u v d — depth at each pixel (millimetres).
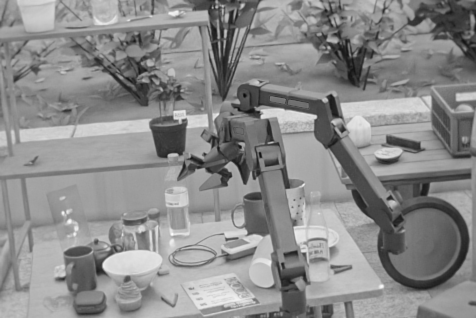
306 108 2894
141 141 4302
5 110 4177
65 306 2713
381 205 2852
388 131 4332
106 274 2891
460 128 3910
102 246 2908
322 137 2874
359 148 4144
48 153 4236
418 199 3812
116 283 2764
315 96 2883
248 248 2943
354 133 4127
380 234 3842
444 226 3843
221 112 3033
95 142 4336
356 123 4130
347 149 2867
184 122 4040
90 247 2816
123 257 2846
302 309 2575
